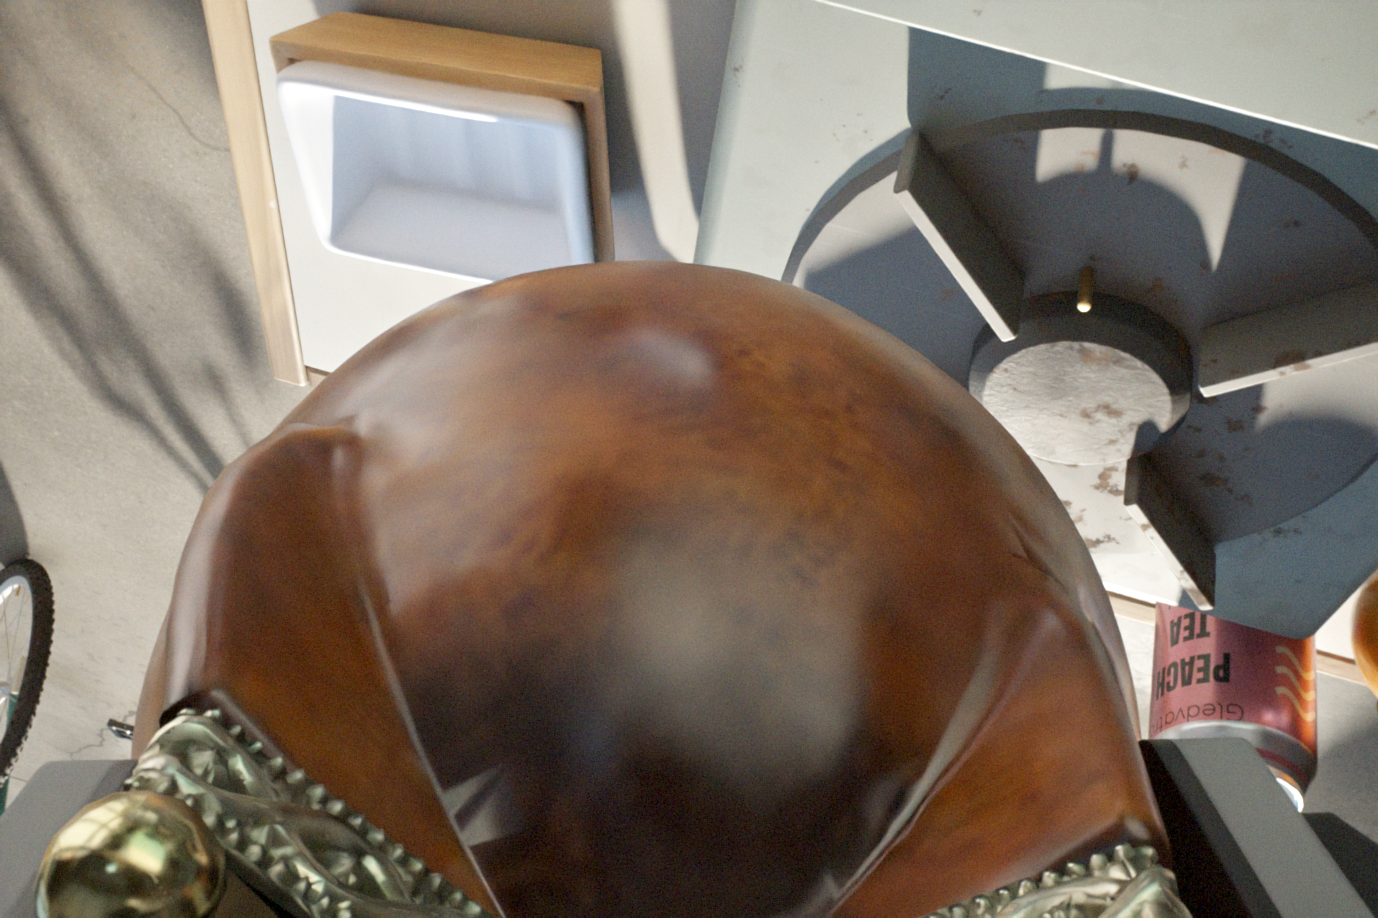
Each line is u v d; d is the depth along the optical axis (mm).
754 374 103
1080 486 519
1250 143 392
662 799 84
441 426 100
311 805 73
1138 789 79
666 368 102
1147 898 71
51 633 2748
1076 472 514
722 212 461
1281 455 481
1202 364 437
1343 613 667
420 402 104
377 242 562
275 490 92
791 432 99
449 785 85
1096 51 362
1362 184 394
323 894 68
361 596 92
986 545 102
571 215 518
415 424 102
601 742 85
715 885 83
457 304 117
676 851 83
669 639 88
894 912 81
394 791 81
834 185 441
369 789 79
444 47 507
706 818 84
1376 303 409
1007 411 475
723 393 101
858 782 87
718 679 87
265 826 69
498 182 552
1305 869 82
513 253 554
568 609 89
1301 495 492
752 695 87
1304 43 346
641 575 90
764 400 101
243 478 90
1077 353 446
